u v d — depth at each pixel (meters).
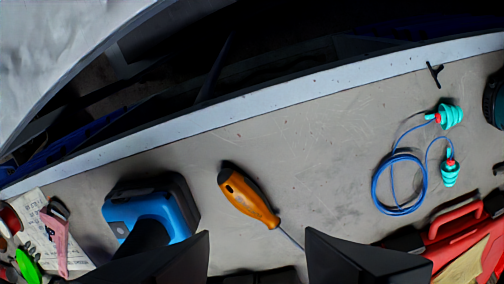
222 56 0.592
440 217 0.276
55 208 0.364
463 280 0.246
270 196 0.317
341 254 0.077
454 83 0.231
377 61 0.241
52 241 0.408
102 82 1.233
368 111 0.262
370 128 0.269
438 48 0.220
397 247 0.297
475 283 0.261
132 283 0.056
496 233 0.237
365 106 0.261
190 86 1.090
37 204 0.399
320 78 0.257
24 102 0.279
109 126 0.775
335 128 0.275
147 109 1.033
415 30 0.384
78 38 0.238
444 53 0.220
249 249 0.356
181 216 0.292
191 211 0.315
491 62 0.205
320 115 0.272
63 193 0.370
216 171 0.312
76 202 0.372
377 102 0.257
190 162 0.312
